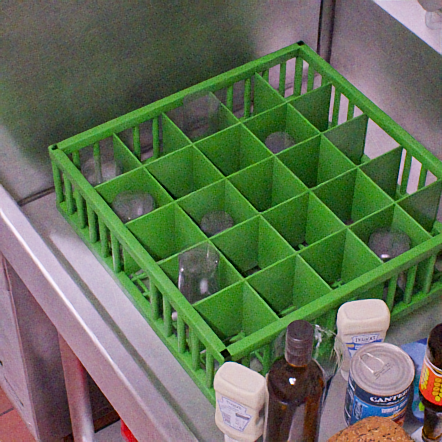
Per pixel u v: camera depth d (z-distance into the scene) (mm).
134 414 1611
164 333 1721
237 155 1935
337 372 1702
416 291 1810
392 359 1583
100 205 1738
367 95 2102
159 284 1638
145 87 1936
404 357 1585
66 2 1725
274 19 2015
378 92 2068
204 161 1837
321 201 1766
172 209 1769
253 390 1504
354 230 1744
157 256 1822
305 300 1729
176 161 1853
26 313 2123
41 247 1765
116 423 2357
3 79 1748
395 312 1752
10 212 1815
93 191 1758
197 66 1978
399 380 1559
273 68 2097
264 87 1969
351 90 1927
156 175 1847
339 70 2148
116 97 1912
